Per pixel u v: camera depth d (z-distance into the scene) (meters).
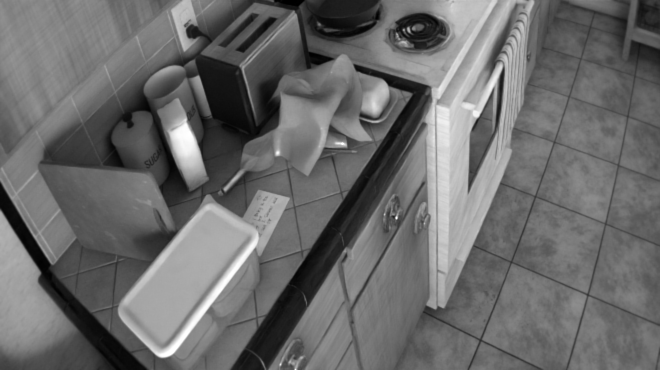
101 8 0.803
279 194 1.172
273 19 1.322
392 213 1.309
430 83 1.341
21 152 1.011
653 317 1.729
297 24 1.330
